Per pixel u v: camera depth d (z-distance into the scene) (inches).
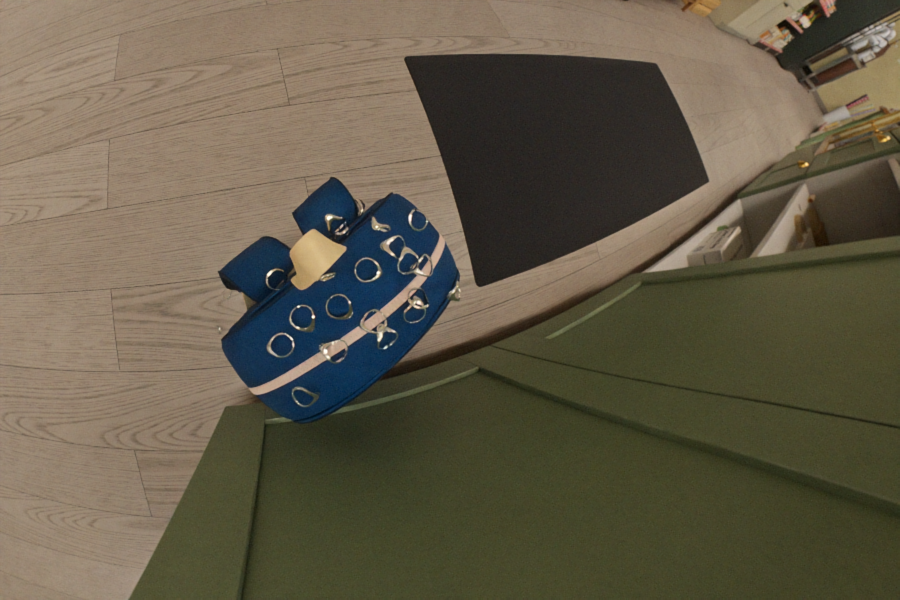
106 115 28.28
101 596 13.02
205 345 21.77
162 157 26.58
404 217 10.81
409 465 8.32
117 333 22.12
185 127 27.38
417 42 29.65
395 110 27.14
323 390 8.84
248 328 9.83
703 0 31.82
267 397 9.80
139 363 21.37
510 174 24.39
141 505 17.30
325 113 27.25
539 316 20.76
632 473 3.17
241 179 25.67
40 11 34.82
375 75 28.38
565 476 4.58
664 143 24.59
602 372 8.09
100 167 26.58
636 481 2.88
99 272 23.68
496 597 2.25
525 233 22.69
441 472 7.33
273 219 24.57
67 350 21.63
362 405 14.40
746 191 16.33
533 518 3.83
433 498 6.20
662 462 2.77
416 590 3.17
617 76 27.94
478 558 3.44
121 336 22.04
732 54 32.97
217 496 7.93
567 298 20.93
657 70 28.61
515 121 26.02
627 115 26.02
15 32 33.96
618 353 8.57
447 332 21.15
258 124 27.15
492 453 7.25
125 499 17.43
